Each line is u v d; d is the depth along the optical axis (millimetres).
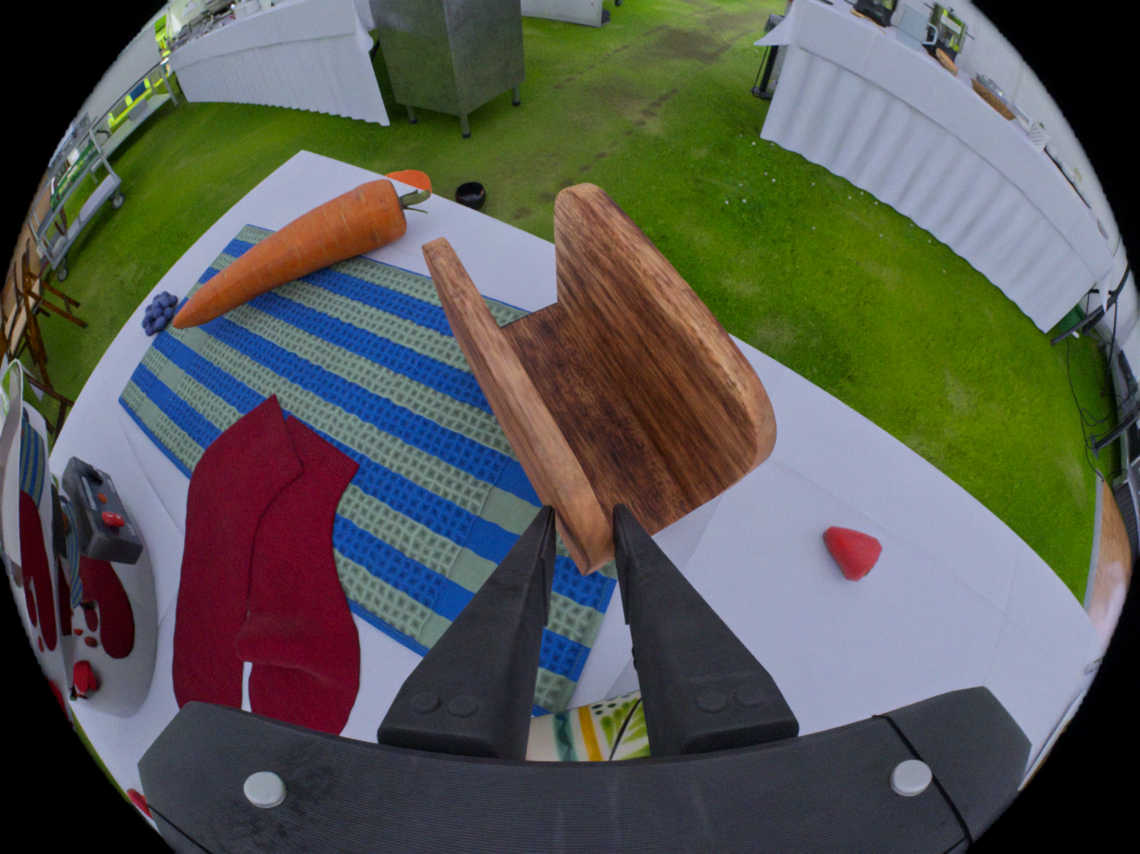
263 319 327
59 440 281
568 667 229
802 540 259
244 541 249
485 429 287
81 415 294
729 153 1613
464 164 1566
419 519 262
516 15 1327
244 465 270
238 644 195
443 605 242
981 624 225
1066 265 969
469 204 1376
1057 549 908
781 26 1143
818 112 1411
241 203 407
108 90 1351
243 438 280
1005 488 1026
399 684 225
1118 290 763
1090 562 865
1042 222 964
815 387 305
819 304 1291
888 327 1266
